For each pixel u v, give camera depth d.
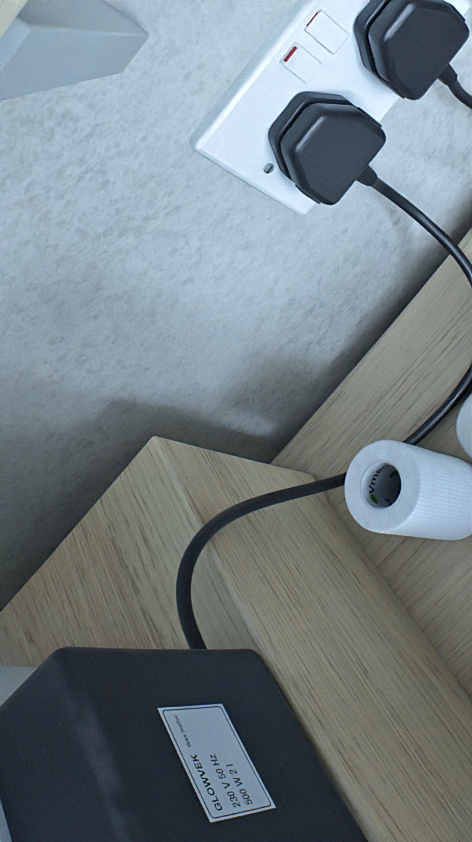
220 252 0.410
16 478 0.417
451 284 0.461
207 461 0.389
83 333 0.391
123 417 0.434
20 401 0.393
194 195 0.384
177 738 0.206
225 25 0.349
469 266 0.423
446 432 0.418
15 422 0.398
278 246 0.428
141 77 0.341
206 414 0.466
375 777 0.245
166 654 0.240
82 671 0.209
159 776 0.189
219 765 0.206
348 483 0.360
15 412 0.394
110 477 0.453
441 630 0.364
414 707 0.301
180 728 0.211
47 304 0.373
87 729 0.192
